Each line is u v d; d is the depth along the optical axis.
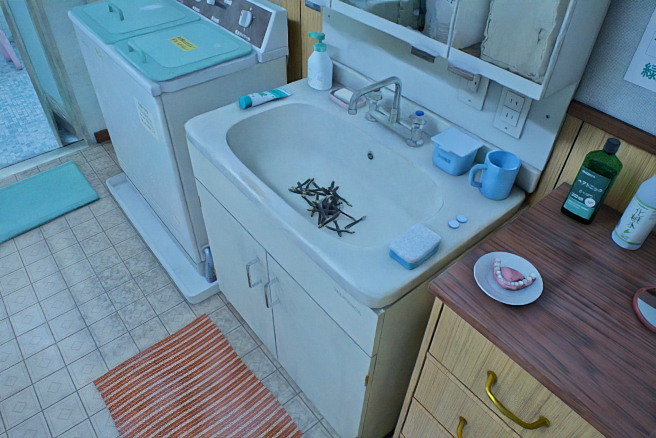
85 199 2.257
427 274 0.901
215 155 1.146
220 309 1.815
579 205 0.877
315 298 1.055
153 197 1.906
